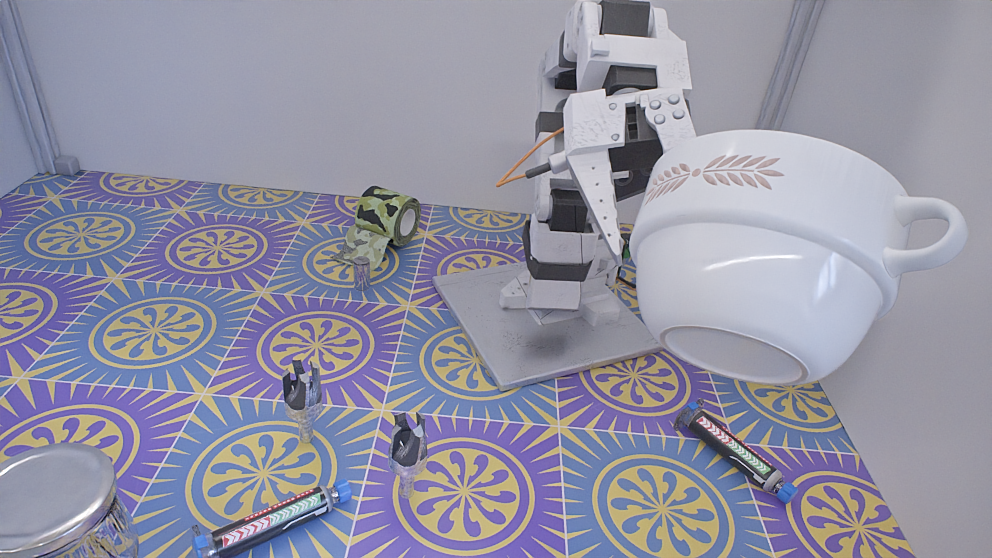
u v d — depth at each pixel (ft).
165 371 1.749
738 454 1.618
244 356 1.825
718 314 0.889
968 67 1.465
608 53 1.219
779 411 1.840
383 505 1.464
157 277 2.093
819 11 2.169
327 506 1.402
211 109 2.491
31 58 2.401
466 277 2.201
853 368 1.789
